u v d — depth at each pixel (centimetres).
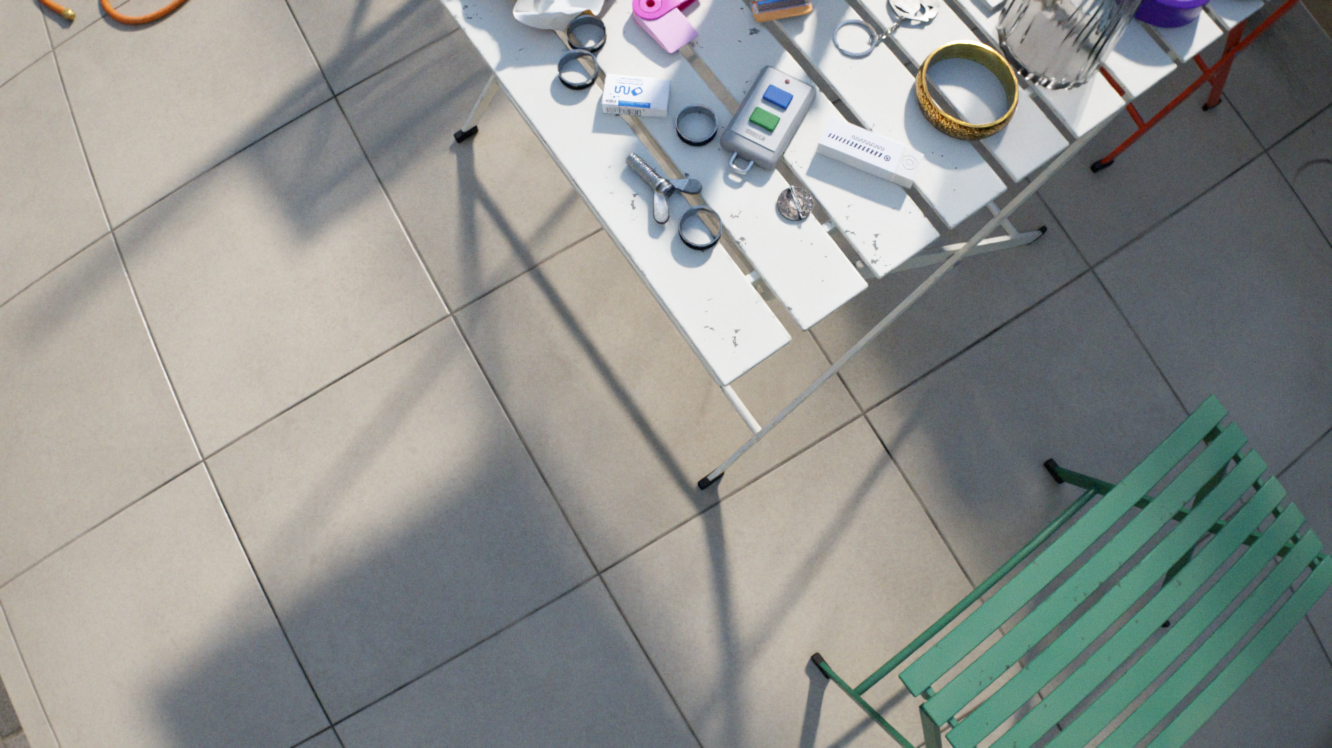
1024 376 133.5
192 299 138.0
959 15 148.4
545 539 128.8
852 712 122.6
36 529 129.4
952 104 66.3
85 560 128.3
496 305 137.1
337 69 147.3
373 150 143.5
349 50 148.2
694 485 130.4
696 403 133.2
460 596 127.0
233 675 124.4
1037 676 80.1
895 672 123.8
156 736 122.1
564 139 65.9
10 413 134.0
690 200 140.7
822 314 62.5
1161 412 131.9
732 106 144.5
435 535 129.1
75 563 128.2
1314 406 131.6
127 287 138.7
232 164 143.5
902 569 127.2
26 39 151.3
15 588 127.2
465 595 127.1
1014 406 132.5
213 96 146.7
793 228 64.0
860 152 63.8
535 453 131.8
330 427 133.0
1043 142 65.5
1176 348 134.2
